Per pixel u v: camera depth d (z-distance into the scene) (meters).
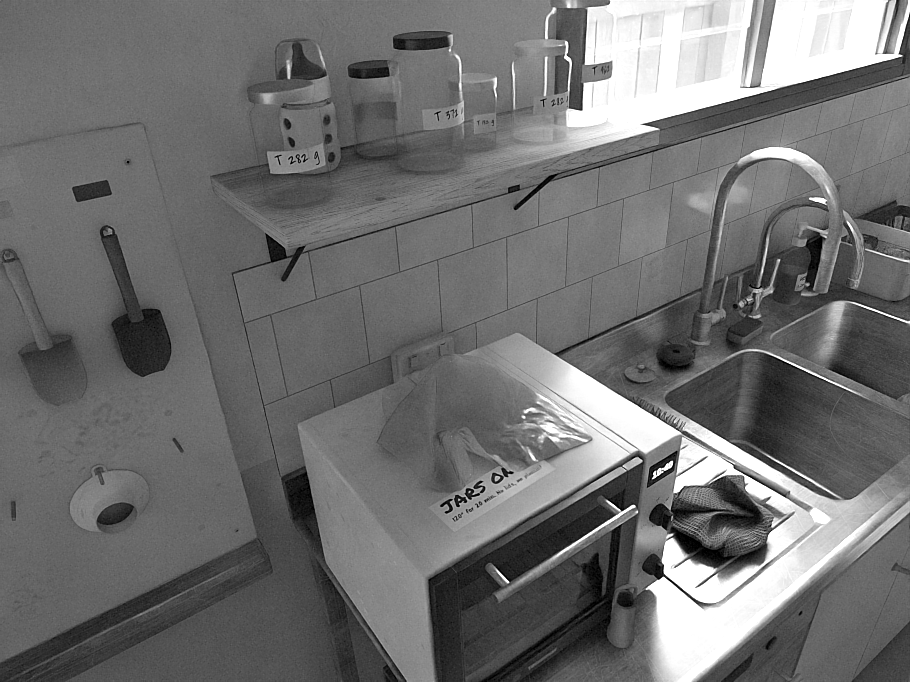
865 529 1.118
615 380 1.518
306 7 0.874
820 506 1.168
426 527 0.771
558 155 0.888
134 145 0.811
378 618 0.926
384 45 0.955
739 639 0.959
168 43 0.800
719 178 1.523
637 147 0.965
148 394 0.946
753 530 1.117
